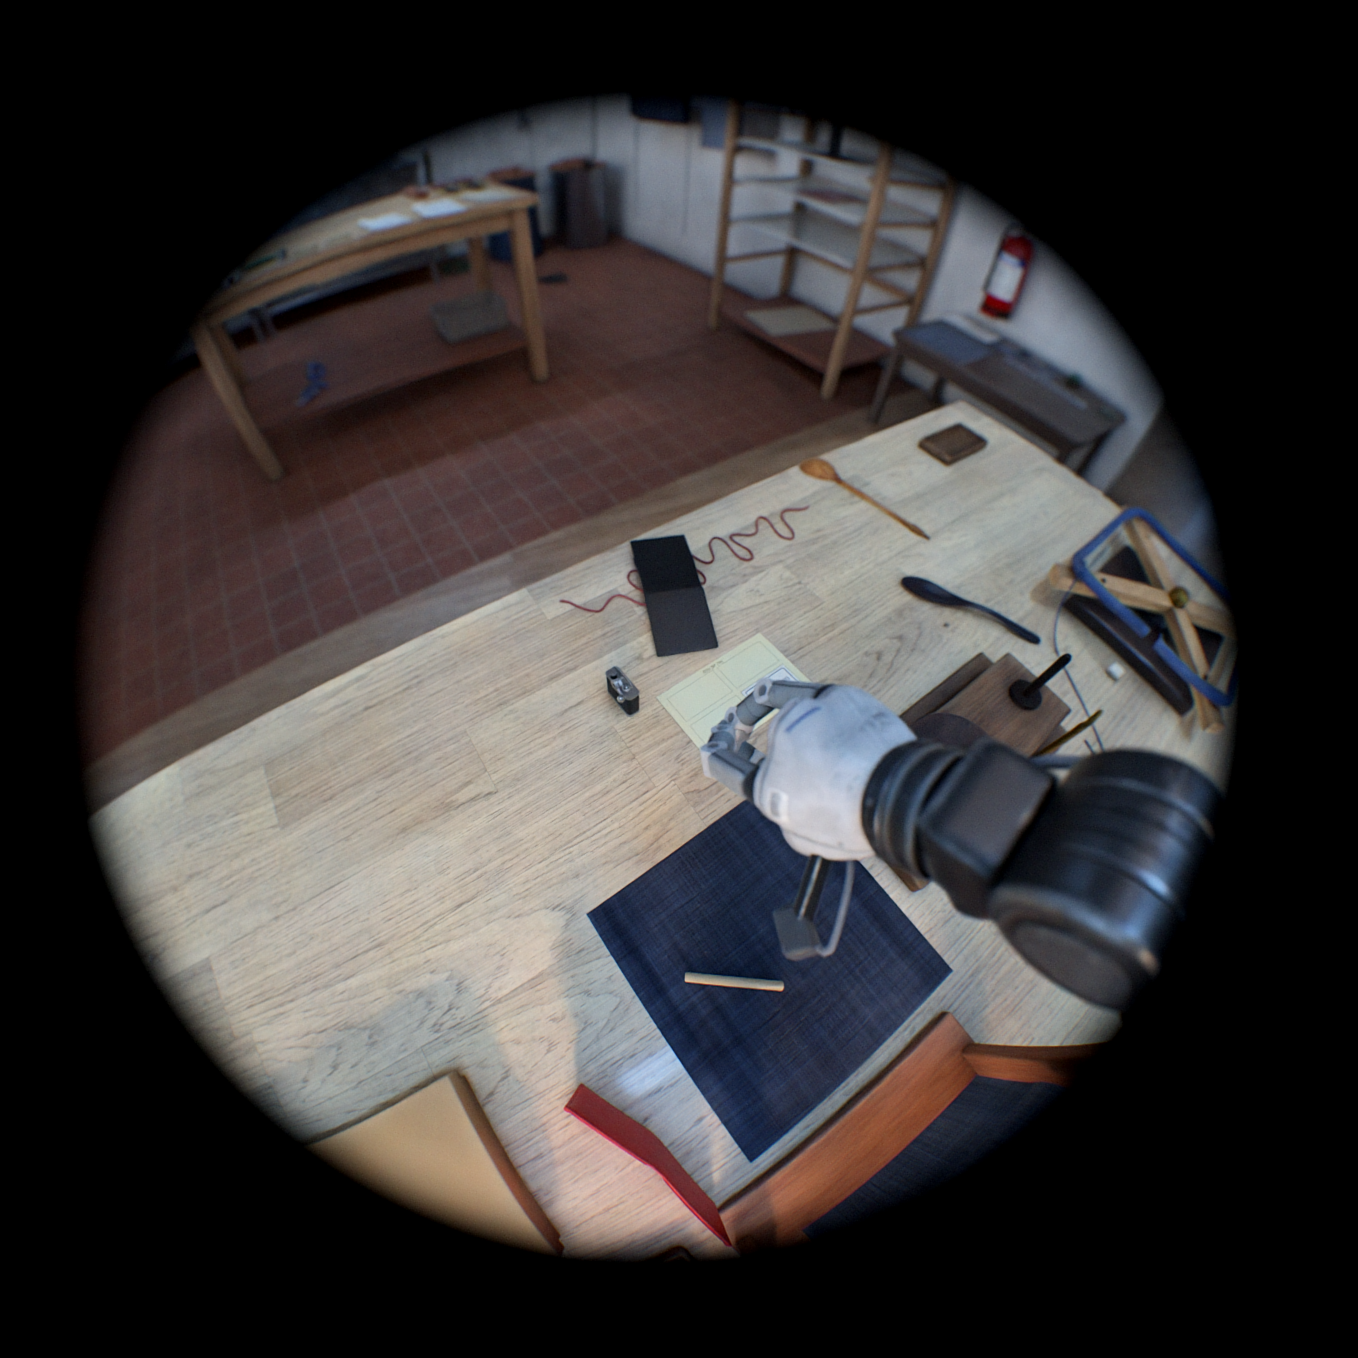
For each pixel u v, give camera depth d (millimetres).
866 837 229
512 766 528
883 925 448
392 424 2373
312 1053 378
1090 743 550
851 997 416
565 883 466
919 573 689
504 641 614
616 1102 373
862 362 2542
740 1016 409
